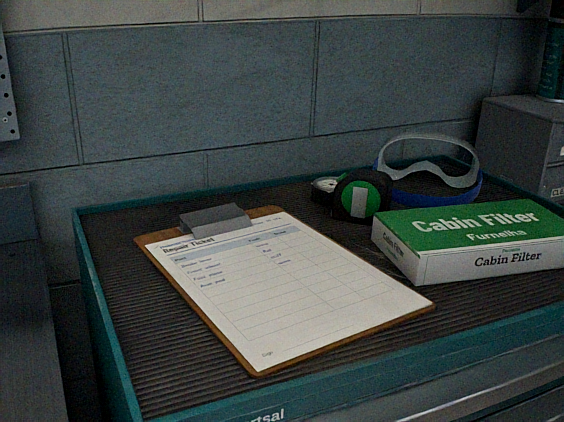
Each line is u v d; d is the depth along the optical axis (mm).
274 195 862
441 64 1007
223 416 440
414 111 1028
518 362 543
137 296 599
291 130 948
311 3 867
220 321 547
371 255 681
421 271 605
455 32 989
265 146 942
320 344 513
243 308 567
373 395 502
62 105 792
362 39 926
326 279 618
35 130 793
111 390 604
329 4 878
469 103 1069
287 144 957
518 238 631
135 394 449
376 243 701
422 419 486
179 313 569
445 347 510
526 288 608
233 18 831
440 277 614
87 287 715
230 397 444
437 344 505
